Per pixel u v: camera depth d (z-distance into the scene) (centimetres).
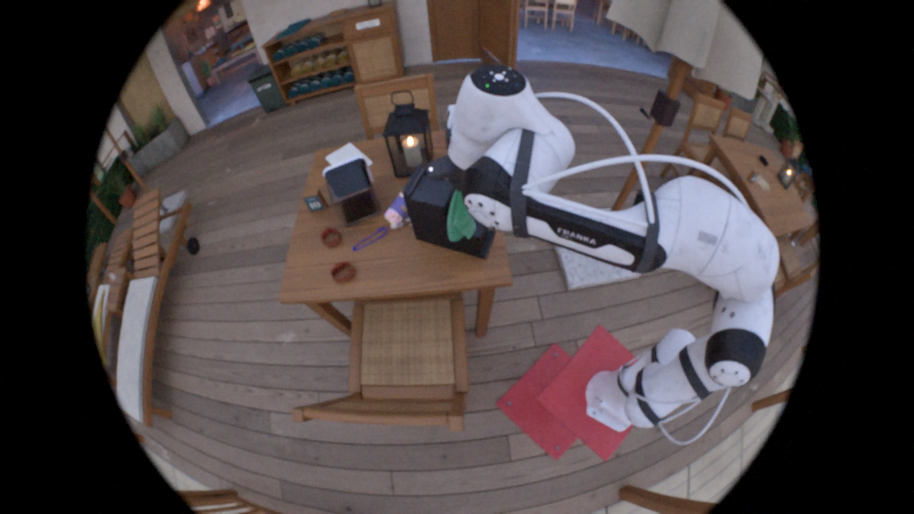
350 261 90.4
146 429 99.8
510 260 172.3
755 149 123.3
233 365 141.9
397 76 288.4
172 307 163.3
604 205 190.8
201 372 137.3
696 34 39.1
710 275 22.8
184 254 191.1
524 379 135.2
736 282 20.3
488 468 113.6
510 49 242.0
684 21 42.5
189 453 101.9
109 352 129.9
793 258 104.7
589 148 223.5
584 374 82.4
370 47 252.4
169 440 102.4
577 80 292.6
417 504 104.2
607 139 230.4
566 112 252.8
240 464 107.3
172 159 293.4
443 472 113.6
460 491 107.7
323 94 303.6
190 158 279.0
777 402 70.2
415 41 293.7
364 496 105.8
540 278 165.1
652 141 96.8
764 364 109.8
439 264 88.1
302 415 55.4
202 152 279.5
